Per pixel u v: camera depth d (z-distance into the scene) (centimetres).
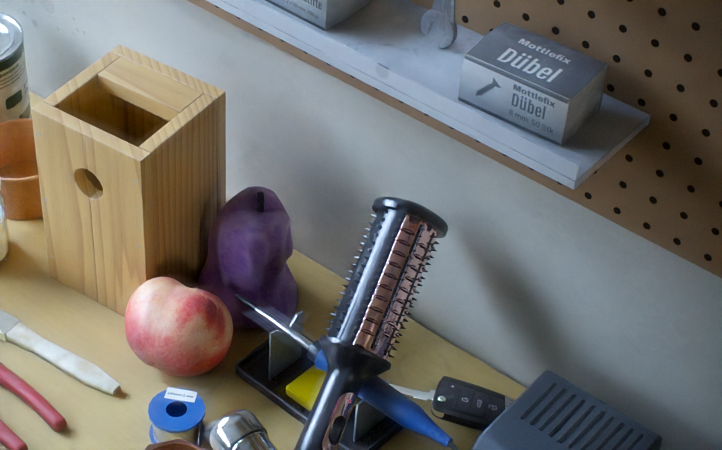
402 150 131.0
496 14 112.6
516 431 120.5
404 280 124.3
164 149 128.6
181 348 129.7
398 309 124.2
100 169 130.0
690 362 120.7
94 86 135.3
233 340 138.7
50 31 158.5
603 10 105.8
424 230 125.1
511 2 111.0
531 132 105.7
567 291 126.1
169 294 131.1
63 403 132.7
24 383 132.6
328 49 112.0
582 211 120.3
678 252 112.4
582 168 103.1
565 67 104.9
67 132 129.9
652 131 108.3
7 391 133.6
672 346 121.2
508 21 112.2
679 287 117.4
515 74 104.2
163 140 128.2
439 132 126.7
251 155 145.9
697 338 118.9
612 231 119.2
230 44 139.5
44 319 140.3
